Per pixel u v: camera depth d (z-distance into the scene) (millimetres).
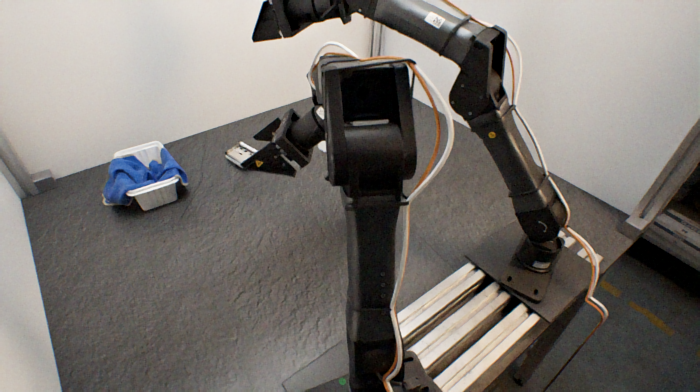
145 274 795
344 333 706
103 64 943
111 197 896
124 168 901
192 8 996
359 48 1401
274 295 763
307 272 806
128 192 868
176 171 920
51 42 860
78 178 1019
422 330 702
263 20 773
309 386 590
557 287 734
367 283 451
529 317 692
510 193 699
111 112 1011
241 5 1067
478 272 764
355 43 1378
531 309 702
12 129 901
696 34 732
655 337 1612
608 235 902
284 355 673
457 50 610
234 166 1071
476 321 684
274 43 1188
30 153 949
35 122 921
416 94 1376
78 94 944
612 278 1834
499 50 641
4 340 507
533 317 692
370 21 1362
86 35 891
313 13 724
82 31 883
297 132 691
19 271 693
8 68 839
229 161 1088
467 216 941
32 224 893
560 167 1050
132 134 1074
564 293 724
